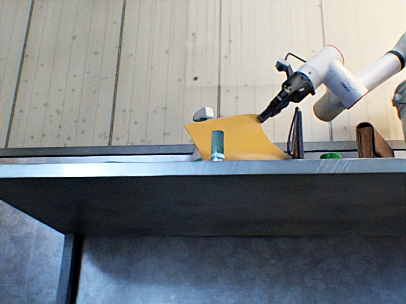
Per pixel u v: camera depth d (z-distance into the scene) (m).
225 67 1.938
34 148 1.887
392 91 1.830
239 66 1.934
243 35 1.985
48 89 1.981
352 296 1.581
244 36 1.983
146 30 2.041
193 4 2.066
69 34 2.072
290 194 1.204
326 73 1.421
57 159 1.863
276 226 1.531
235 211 1.367
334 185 1.130
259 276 1.632
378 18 1.952
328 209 1.329
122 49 2.017
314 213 1.372
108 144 1.865
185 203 1.299
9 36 2.099
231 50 1.965
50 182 1.149
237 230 1.595
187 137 1.843
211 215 1.415
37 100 1.967
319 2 2.008
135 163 1.107
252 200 1.260
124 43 2.027
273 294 1.607
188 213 1.398
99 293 1.663
